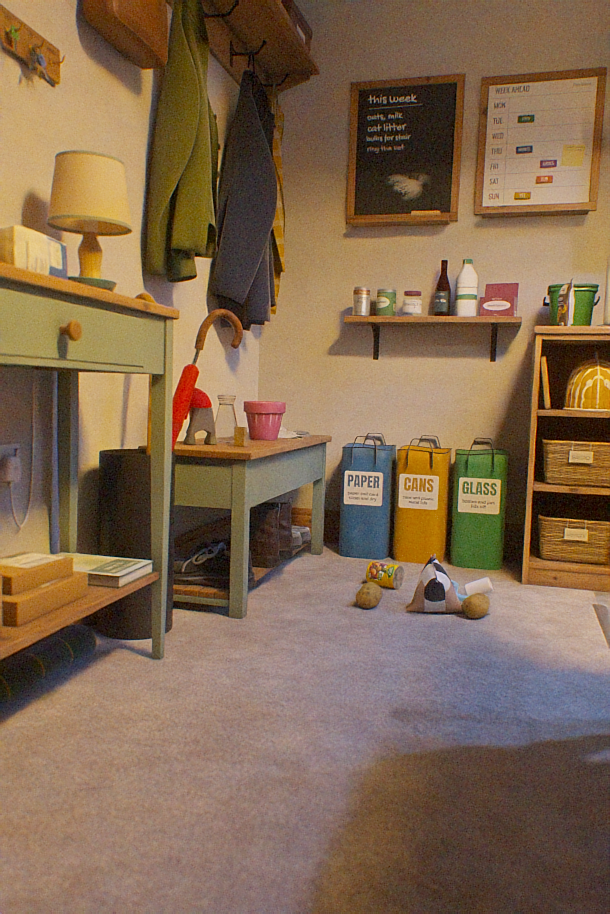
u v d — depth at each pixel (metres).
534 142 2.870
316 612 2.176
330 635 1.974
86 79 1.876
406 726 1.449
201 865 1.012
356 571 2.691
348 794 1.199
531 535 2.961
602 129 2.797
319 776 1.252
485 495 2.755
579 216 2.856
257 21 2.629
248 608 2.195
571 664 1.819
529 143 2.875
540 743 1.399
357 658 1.810
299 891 0.966
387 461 2.866
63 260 1.431
